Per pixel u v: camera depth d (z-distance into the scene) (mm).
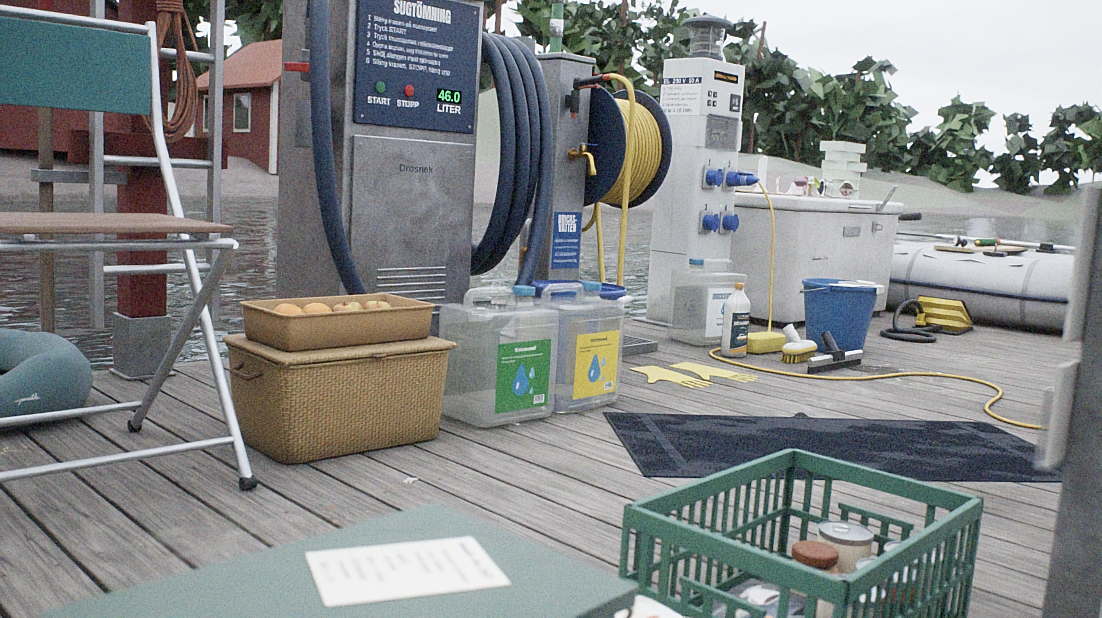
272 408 1783
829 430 2283
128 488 1605
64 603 1176
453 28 2621
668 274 3814
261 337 1844
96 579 1260
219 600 655
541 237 2817
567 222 3274
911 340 3777
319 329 1818
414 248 2633
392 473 1778
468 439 2046
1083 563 789
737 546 993
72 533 1396
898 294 4665
